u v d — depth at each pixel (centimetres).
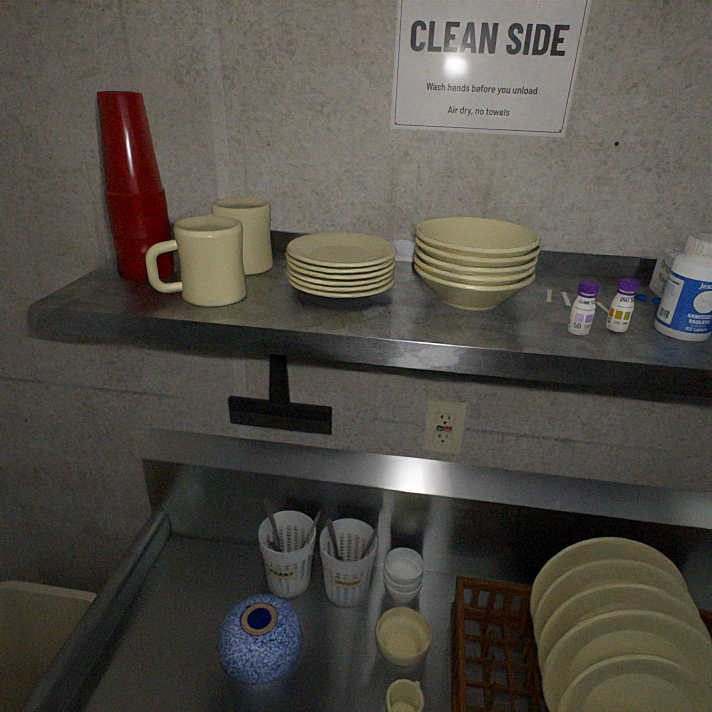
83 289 72.7
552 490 102.8
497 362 61.7
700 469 98.7
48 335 106.0
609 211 80.6
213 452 110.1
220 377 104.7
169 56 79.5
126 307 67.8
